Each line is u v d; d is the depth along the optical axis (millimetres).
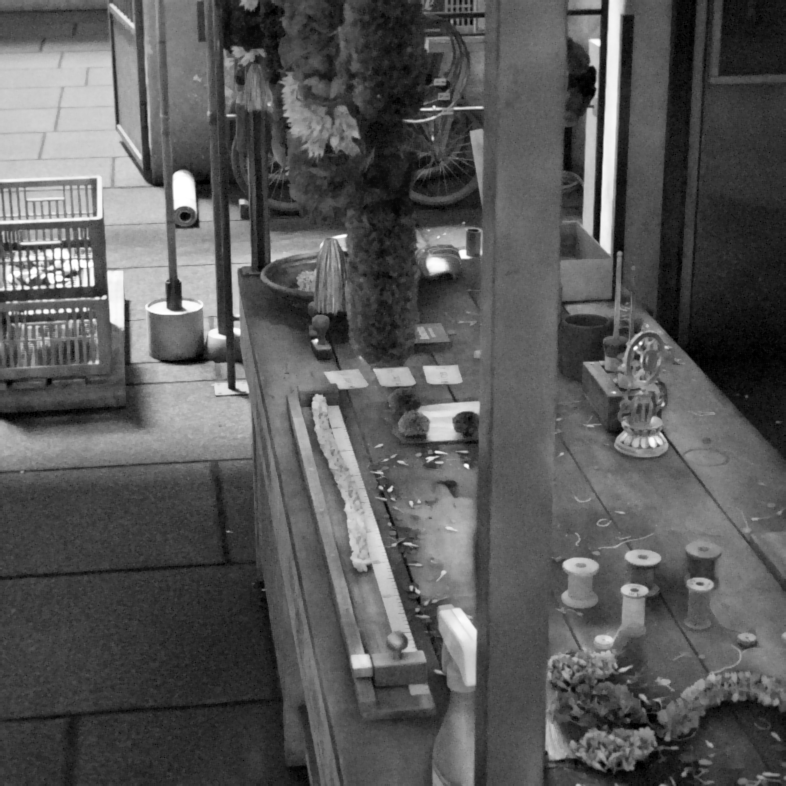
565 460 2679
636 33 4941
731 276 5238
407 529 2442
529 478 1071
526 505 1077
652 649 2112
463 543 2398
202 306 5354
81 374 4899
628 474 2626
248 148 3553
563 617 2205
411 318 1255
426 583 2282
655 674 2055
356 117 1218
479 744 1157
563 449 2721
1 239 4734
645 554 2246
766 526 2447
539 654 1115
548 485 1074
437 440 2741
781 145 5117
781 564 2290
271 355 3155
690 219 5156
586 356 3005
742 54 4989
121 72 8042
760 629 2160
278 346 3203
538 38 977
